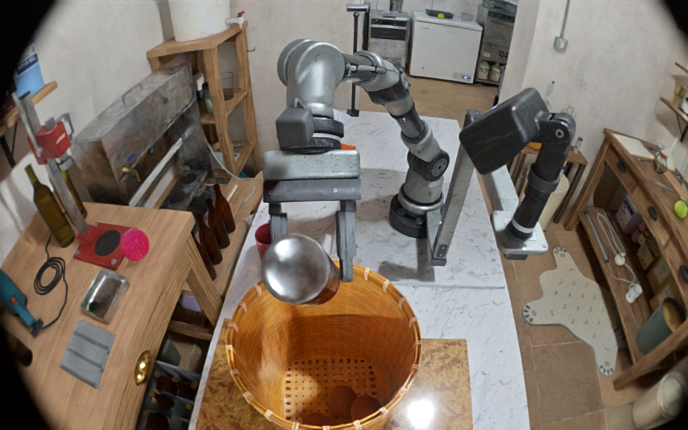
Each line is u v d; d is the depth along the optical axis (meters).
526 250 0.325
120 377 0.524
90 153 0.809
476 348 0.735
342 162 0.323
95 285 0.651
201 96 1.699
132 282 0.693
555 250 2.015
